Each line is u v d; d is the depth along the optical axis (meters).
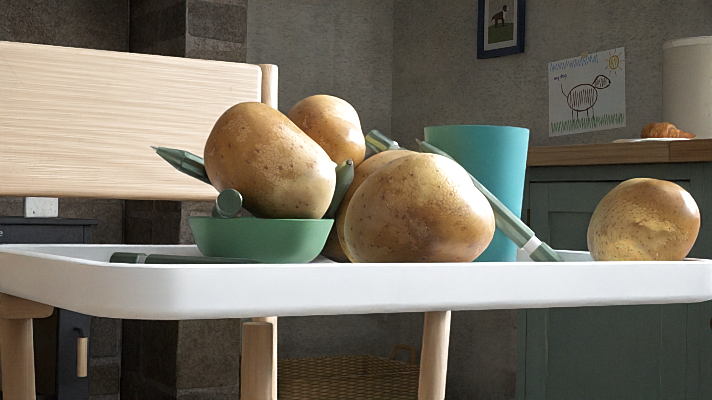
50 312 0.782
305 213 0.697
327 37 3.902
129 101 1.127
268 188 0.687
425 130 0.834
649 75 3.031
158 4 3.352
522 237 0.760
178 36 3.226
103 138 1.114
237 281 0.575
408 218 0.644
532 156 2.447
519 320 2.516
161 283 0.556
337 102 0.795
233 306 0.574
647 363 2.213
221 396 3.242
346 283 0.607
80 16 3.430
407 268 0.627
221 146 0.695
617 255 0.771
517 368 2.518
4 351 0.791
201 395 3.212
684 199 0.765
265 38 3.781
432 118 3.831
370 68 3.991
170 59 1.150
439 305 0.640
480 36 3.586
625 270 0.711
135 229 3.446
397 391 3.454
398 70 4.005
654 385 2.197
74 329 2.839
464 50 3.696
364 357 3.844
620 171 2.274
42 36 3.372
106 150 1.115
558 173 2.423
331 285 0.603
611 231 0.774
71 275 0.582
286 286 0.589
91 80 1.107
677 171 2.153
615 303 0.710
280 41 3.809
